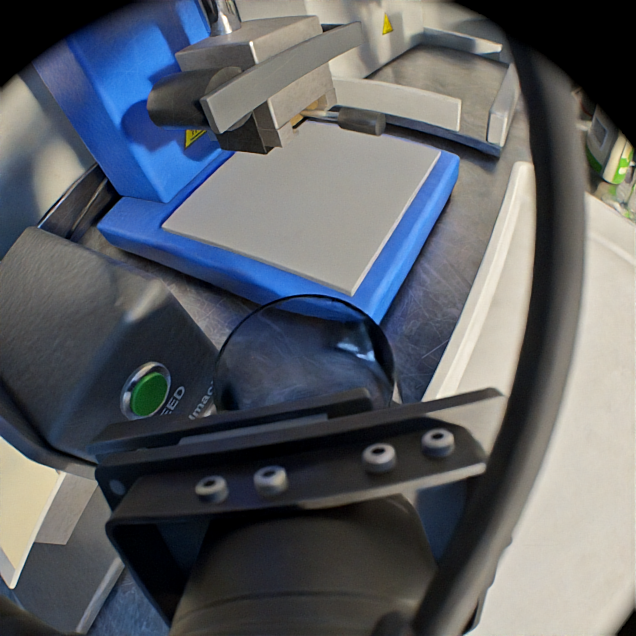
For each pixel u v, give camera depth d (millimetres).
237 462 84
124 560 74
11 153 268
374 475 67
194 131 260
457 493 83
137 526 83
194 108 135
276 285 231
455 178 266
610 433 183
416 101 285
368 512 68
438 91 336
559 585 157
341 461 75
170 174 269
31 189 324
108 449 105
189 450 87
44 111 270
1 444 149
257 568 54
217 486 70
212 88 127
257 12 242
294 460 80
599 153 245
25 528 131
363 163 254
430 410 78
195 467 85
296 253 229
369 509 69
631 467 169
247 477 77
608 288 220
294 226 239
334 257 222
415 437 77
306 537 59
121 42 148
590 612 141
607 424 186
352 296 216
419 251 252
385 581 50
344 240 226
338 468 73
